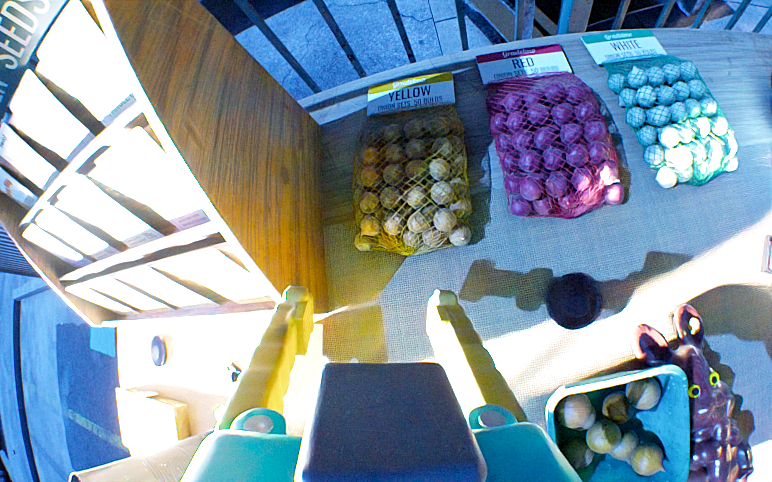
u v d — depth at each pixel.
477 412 0.094
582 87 0.262
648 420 0.206
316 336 0.260
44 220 0.217
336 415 0.050
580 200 0.255
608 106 0.290
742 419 0.187
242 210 0.213
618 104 0.288
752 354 0.200
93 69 0.137
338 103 0.376
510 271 0.283
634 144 0.276
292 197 0.285
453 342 0.154
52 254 0.297
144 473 0.188
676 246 0.246
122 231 0.250
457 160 0.293
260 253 0.226
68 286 0.319
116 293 0.303
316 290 0.301
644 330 0.228
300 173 0.306
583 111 0.255
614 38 0.296
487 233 0.295
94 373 1.516
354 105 0.369
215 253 0.225
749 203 0.228
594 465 0.215
